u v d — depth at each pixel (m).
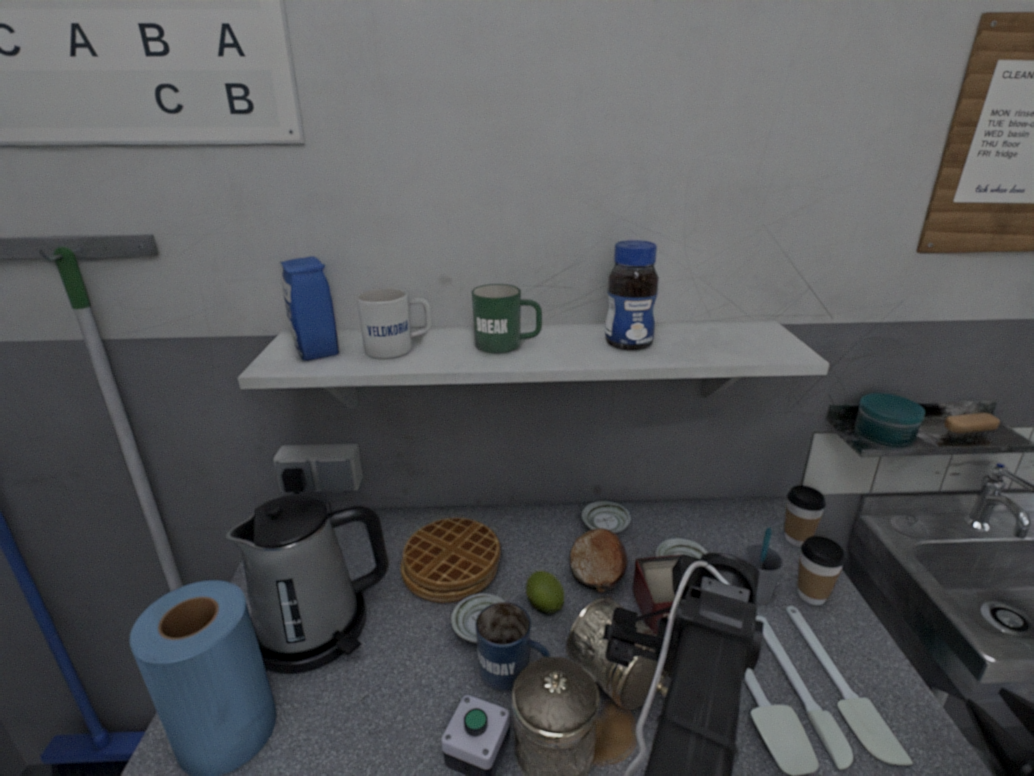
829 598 0.991
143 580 1.294
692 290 1.051
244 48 0.864
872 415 1.072
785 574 1.042
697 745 0.391
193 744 0.708
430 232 0.993
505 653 0.805
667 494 1.241
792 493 1.078
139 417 1.123
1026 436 1.200
